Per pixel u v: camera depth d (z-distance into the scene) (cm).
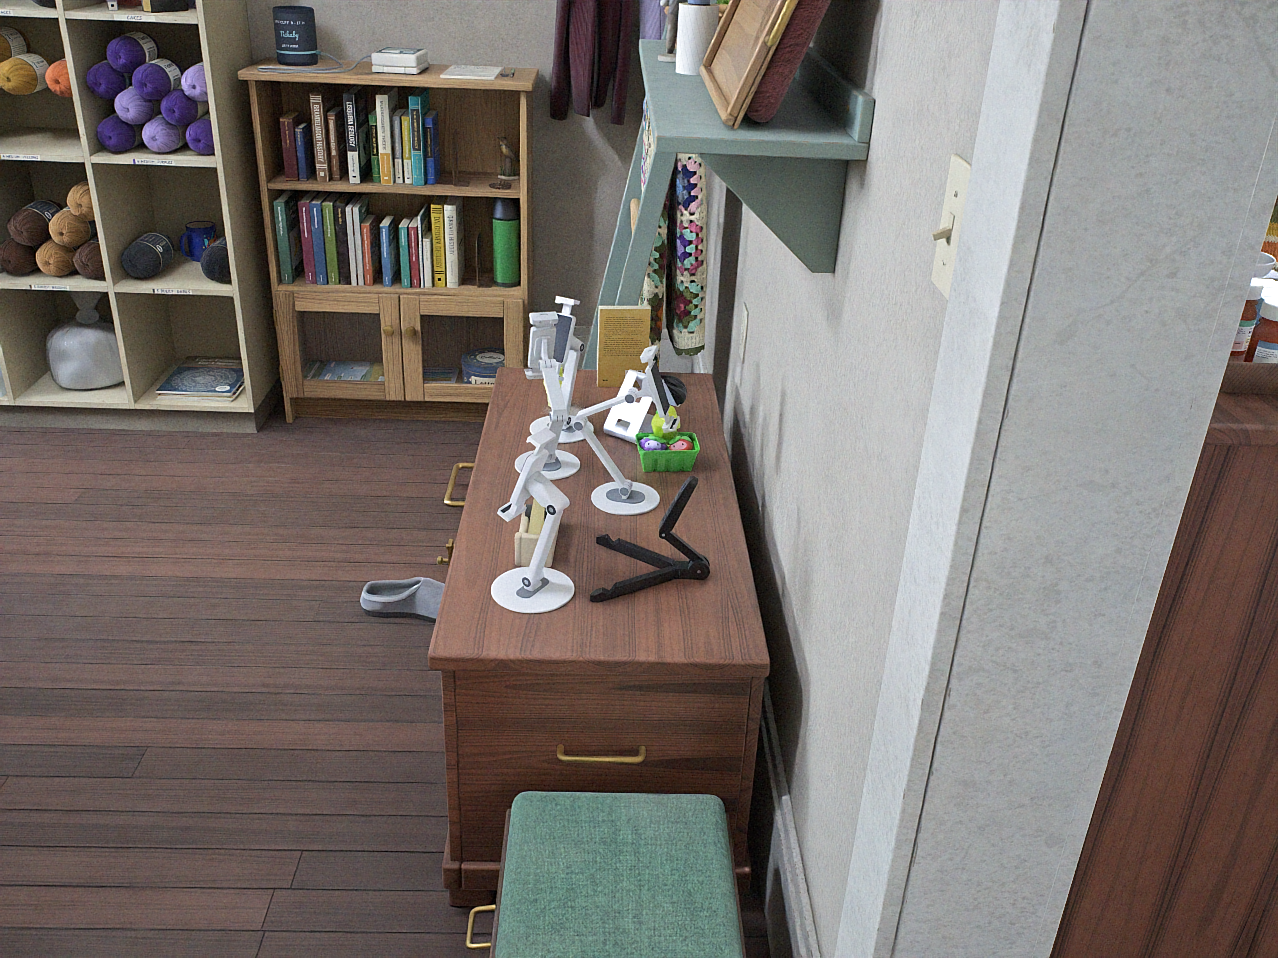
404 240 315.3
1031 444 86.2
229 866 186.1
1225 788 122.7
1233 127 75.6
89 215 301.8
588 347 316.4
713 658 158.7
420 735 216.6
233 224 301.9
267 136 305.3
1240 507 106.5
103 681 227.0
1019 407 84.8
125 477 303.5
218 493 297.8
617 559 181.0
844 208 144.8
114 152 296.0
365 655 238.2
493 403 233.6
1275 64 73.8
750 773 169.3
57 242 303.8
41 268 307.2
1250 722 118.5
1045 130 75.9
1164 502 89.4
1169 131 75.6
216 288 308.8
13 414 326.5
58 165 325.8
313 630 245.4
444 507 296.1
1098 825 124.8
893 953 112.2
